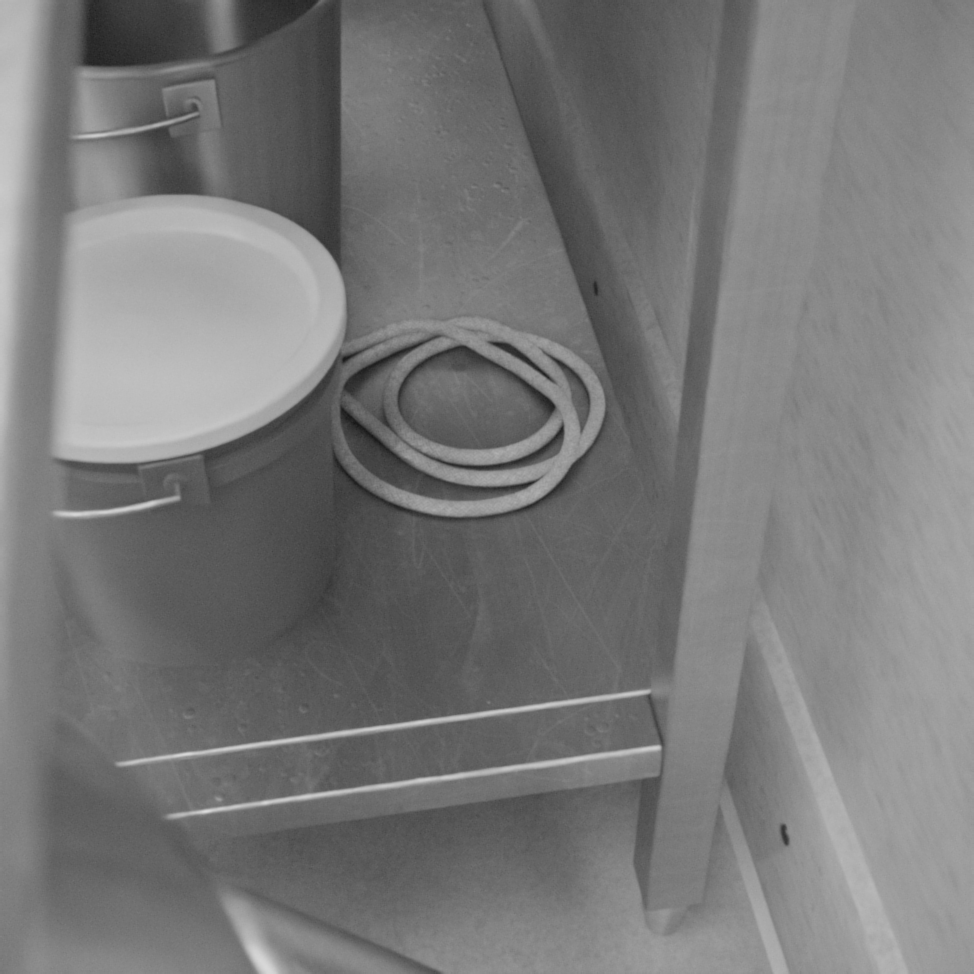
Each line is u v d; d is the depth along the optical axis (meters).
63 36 0.272
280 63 0.998
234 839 1.137
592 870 1.114
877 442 0.818
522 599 0.982
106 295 0.887
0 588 0.168
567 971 1.059
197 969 0.245
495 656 0.949
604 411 1.098
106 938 0.228
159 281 0.896
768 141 0.612
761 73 0.590
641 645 0.953
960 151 0.675
